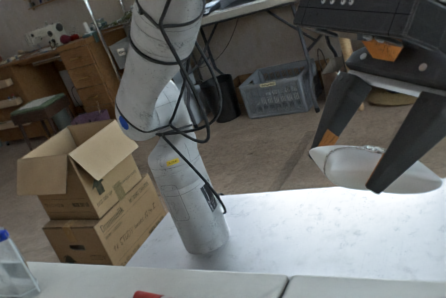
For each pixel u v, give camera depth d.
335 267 0.782
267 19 3.664
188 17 0.635
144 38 0.670
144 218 2.246
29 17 4.680
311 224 0.907
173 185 0.885
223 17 3.005
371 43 0.366
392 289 0.565
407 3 0.296
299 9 0.397
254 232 0.945
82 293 0.769
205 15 3.104
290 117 3.166
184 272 0.730
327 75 3.032
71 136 2.325
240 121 3.402
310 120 3.016
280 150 2.778
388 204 0.883
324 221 0.902
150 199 2.295
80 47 3.912
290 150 2.736
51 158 1.964
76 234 2.060
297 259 0.831
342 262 0.787
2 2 4.740
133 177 2.204
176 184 0.884
